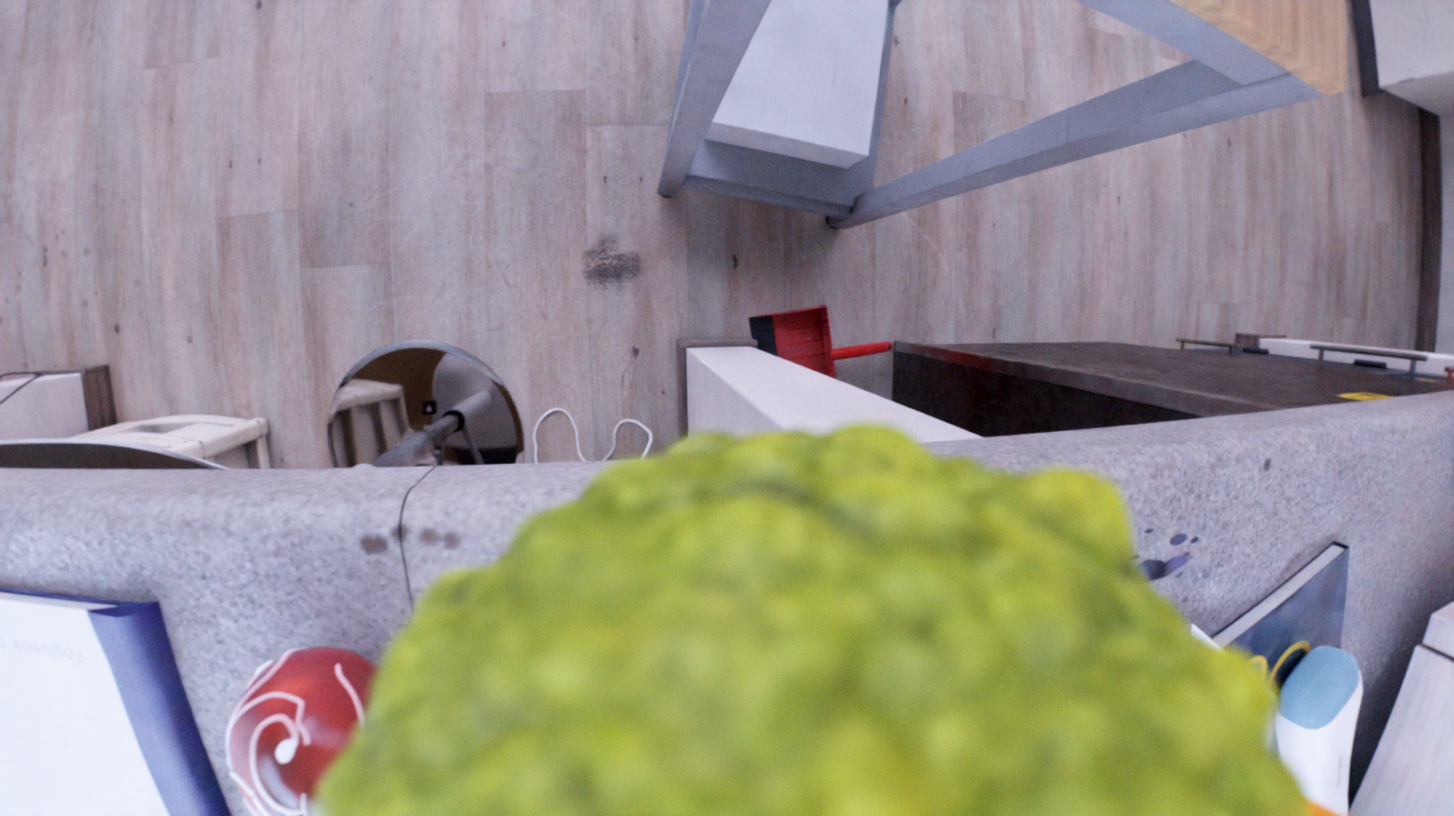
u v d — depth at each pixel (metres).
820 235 1.156
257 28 0.938
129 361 0.986
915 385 1.116
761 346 1.167
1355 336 1.448
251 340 1.025
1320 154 1.332
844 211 1.017
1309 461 0.186
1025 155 0.533
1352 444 0.191
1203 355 0.882
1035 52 1.164
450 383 1.084
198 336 1.006
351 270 1.039
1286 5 0.234
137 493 0.137
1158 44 1.205
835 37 0.861
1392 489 0.201
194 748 0.136
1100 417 0.633
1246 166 1.291
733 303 1.151
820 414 0.448
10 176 0.879
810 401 0.505
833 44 0.863
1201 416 0.491
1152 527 0.175
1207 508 0.179
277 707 0.106
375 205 1.029
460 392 1.089
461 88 1.021
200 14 0.911
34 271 0.920
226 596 0.136
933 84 1.144
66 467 0.310
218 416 1.013
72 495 0.132
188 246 0.978
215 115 0.950
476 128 1.036
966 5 1.128
